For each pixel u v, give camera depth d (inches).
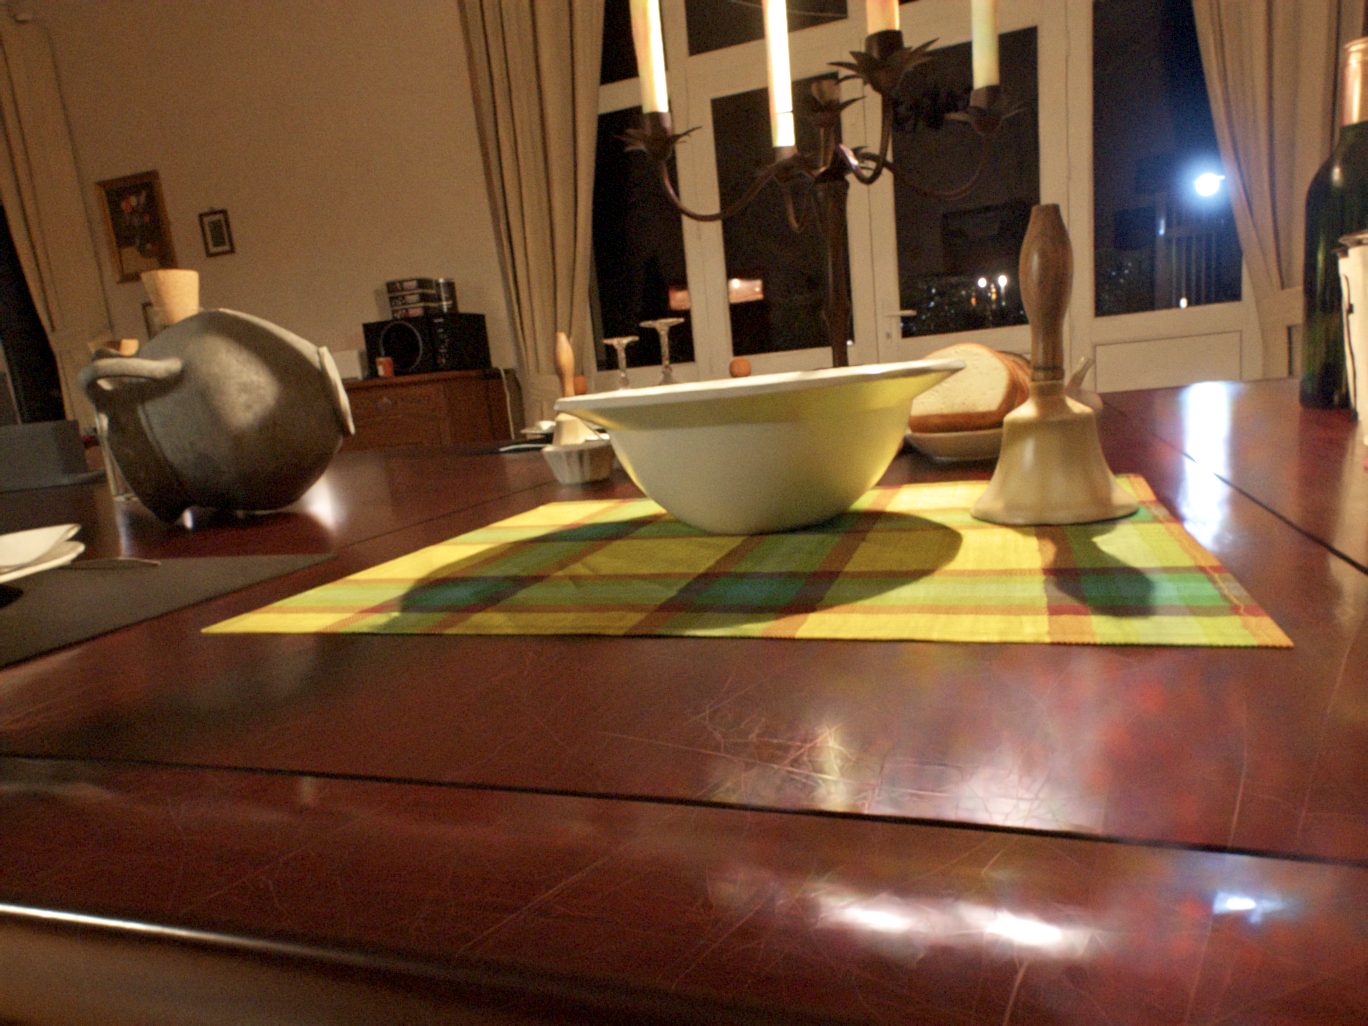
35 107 197.33
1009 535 17.06
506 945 6.16
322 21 175.94
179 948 6.92
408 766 9.30
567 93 157.96
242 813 8.63
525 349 171.52
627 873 6.87
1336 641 10.22
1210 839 6.60
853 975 5.52
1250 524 16.19
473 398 166.81
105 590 20.72
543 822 7.81
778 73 38.20
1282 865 6.23
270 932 6.69
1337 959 5.32
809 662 11.19
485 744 9.65
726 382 25.01
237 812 8.67
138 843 8.27
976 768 7.99
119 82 195.21
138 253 202.35
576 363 164.45
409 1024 6.25
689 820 7.58
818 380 16.07
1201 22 122.29
